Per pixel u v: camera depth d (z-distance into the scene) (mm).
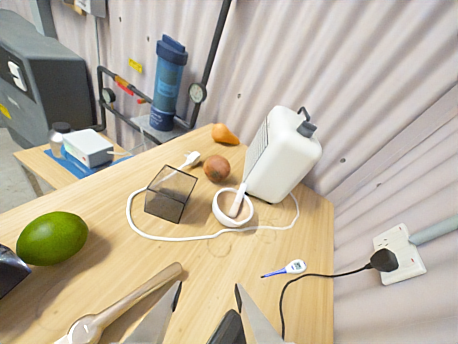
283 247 454
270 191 486
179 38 686
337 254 513
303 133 399
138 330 104
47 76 819
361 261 417
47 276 252
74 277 262
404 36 437
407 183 464
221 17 524
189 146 585
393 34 452
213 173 472
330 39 496
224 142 689
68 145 764
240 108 700
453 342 220
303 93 590
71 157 833
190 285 314
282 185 468
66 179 860
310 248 489
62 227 239
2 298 223
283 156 411
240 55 611
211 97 732
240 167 618
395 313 306
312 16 489
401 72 477
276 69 596
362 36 470
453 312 242
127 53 805
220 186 515
